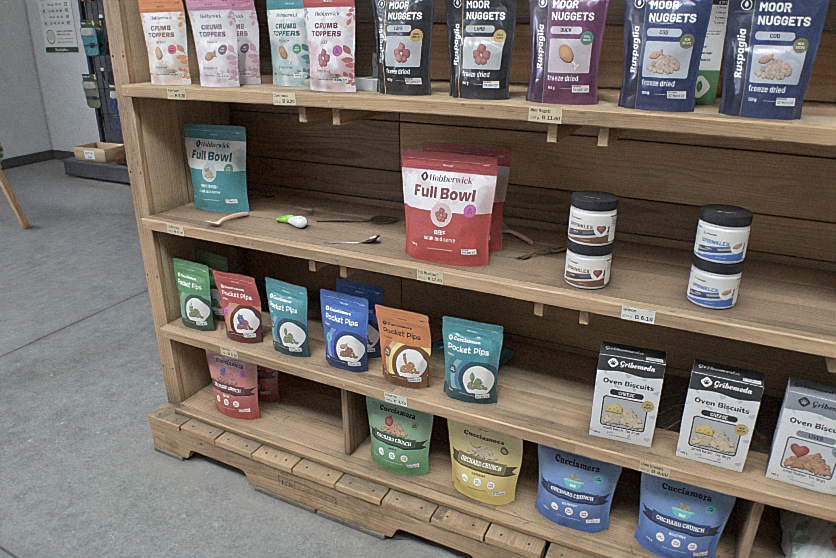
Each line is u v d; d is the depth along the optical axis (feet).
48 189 17.224
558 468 4.800
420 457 5.414
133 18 5.224
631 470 5.541
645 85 3.569
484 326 4.697
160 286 6.028
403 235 5.205
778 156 4.394
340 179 6.127
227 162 5.666
